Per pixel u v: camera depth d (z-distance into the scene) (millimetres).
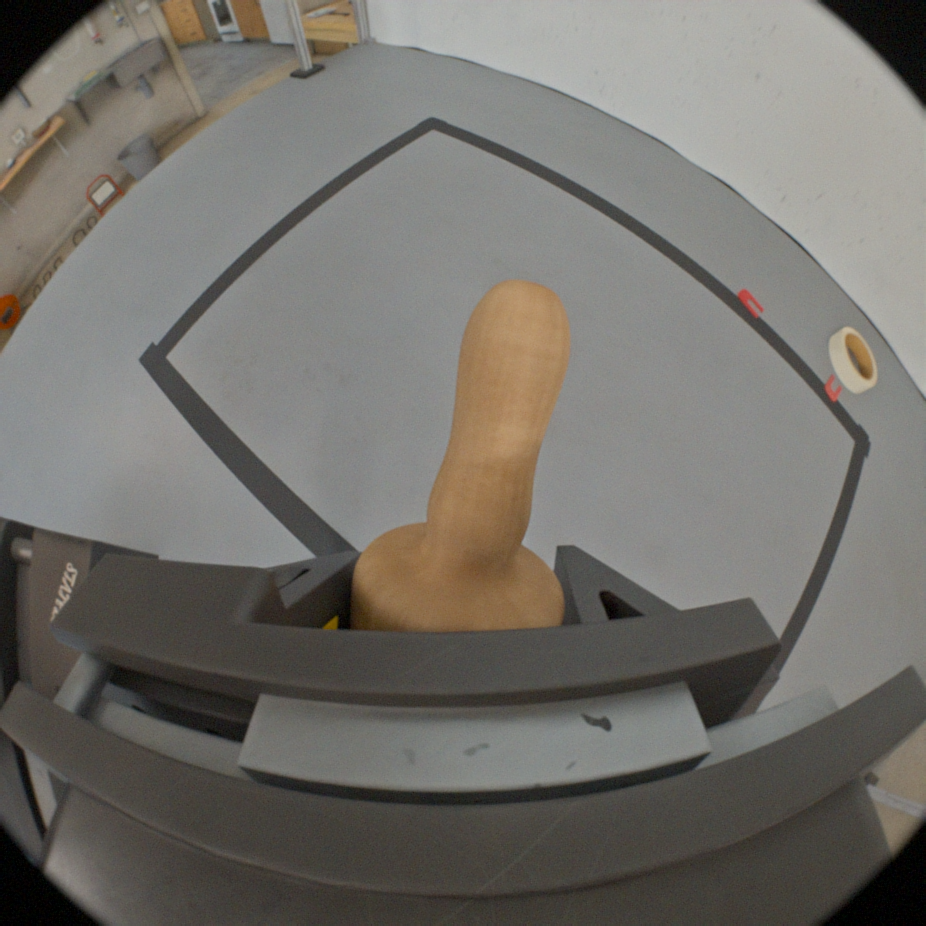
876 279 397
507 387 59
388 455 399
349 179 486
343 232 461
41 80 543
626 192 487
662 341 431
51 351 434
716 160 484
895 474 400
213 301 441
